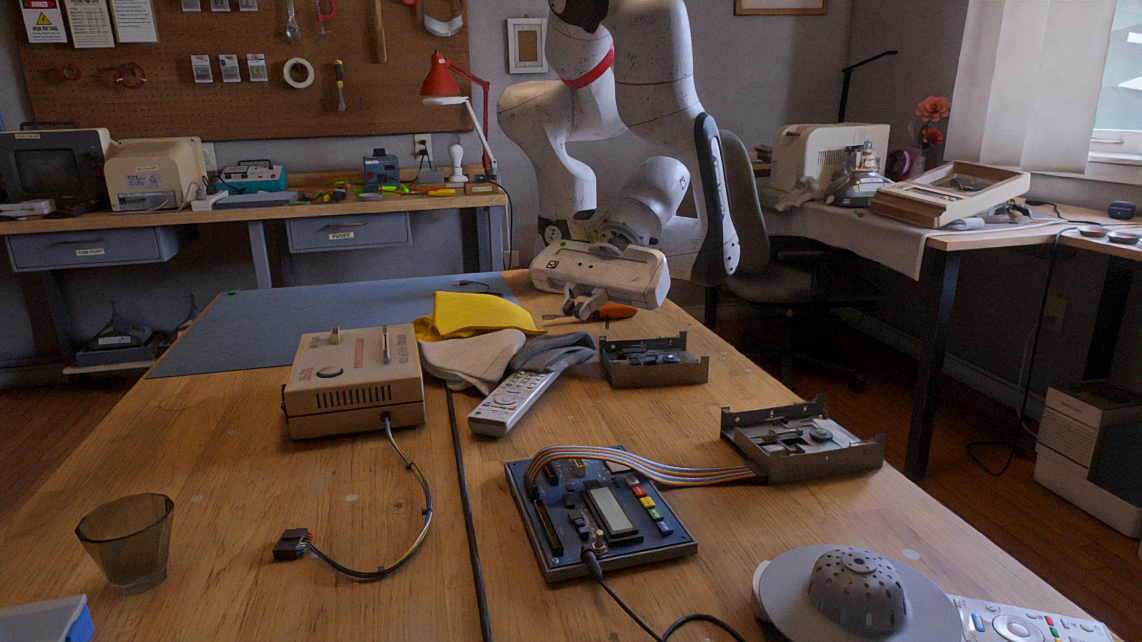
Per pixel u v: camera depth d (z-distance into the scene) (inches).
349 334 36.49
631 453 26.41
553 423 31.70
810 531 23.48
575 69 44.85
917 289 115.03
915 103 111.74
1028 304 94.33
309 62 109.15
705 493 25.86
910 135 109.79
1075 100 82.65
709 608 20.14
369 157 107.23
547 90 48.30
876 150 99.52
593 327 44.46
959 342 107.06
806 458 26.28
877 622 17.48
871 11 120.07
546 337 40.22
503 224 124.19
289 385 30.18
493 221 100.34
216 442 30.86
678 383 35.46
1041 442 78.82
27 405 108.44
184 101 107.28
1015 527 71.82
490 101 117.43
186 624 20.12
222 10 103.41
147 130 107.45
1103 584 63.39
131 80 105.01
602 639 19.11
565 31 42.84
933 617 17.98
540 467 24.57
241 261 117.07
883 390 104.77
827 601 18.03
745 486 26.24
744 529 23.69
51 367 115.72
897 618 17.64
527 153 50.39
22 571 22.64
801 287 97.47
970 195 73.90
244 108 109.25
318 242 97.13
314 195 103.92
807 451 27.71
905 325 118.65
